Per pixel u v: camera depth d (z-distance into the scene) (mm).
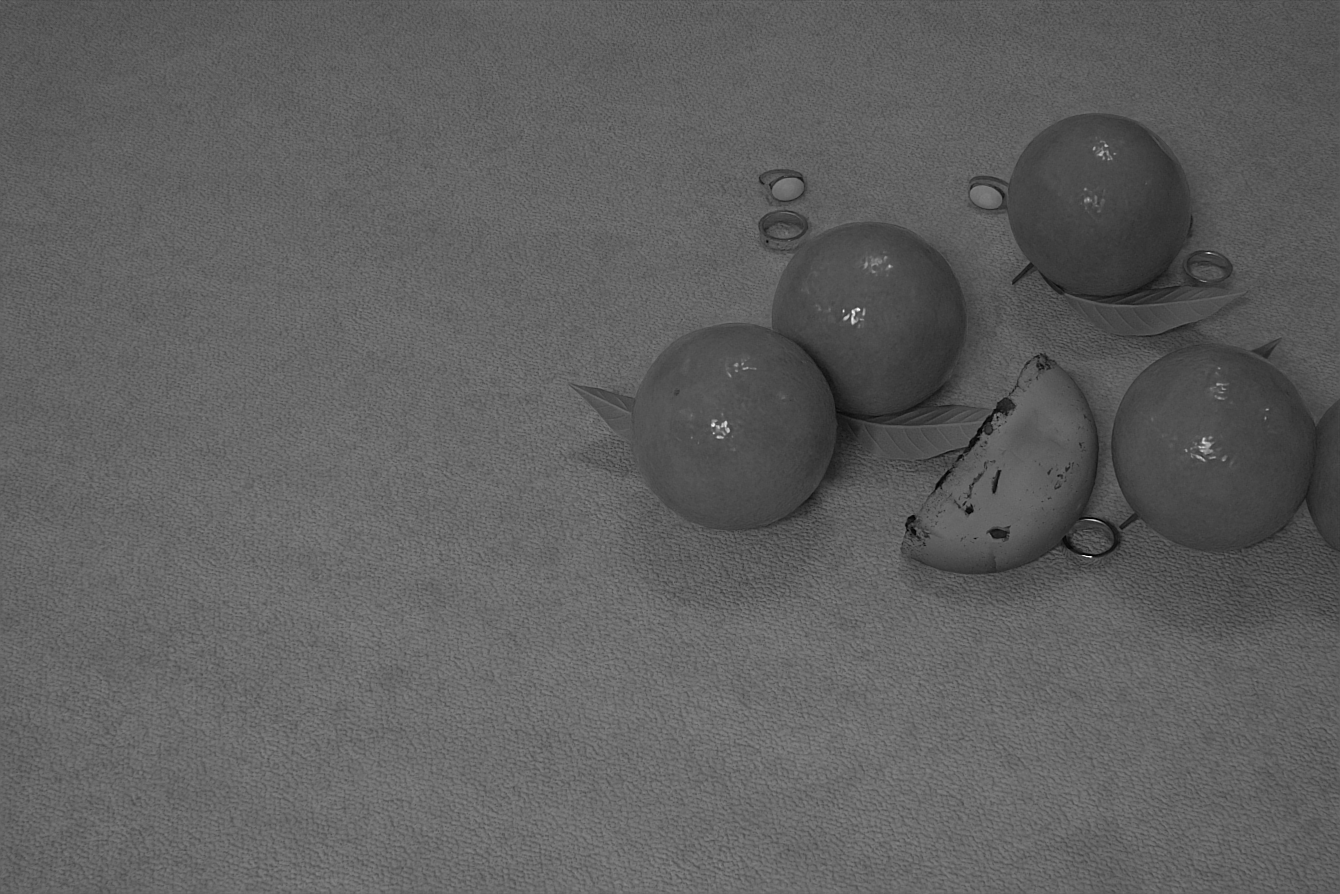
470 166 1079
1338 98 1108
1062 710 838
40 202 1067
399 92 1123
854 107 1107
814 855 794
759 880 787
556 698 847
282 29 1166
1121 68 1128
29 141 1102
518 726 838
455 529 910
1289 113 1100
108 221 1056
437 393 967
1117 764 820
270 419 958
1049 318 994
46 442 950
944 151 1081
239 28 1167
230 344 992
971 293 1007
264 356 986
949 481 877
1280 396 848
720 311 1001
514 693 849
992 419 887
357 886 788
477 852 798
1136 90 1114
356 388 970
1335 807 803
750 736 833
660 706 844
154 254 1037
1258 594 877
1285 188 1057
